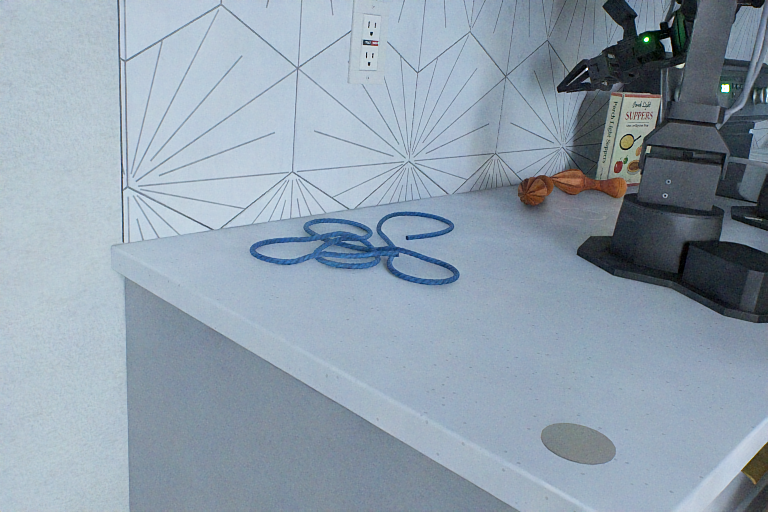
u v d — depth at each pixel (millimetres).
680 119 879
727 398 581
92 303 823
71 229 782
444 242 954
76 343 822
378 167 1101
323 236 891
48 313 789
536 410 533
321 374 583
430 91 1140
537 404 542
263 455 691
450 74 1165
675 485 455
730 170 1855
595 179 1446
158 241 848
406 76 1091
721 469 483
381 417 540
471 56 1191
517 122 1341
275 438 672
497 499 493
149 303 807
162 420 830
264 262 808
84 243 797
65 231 778
